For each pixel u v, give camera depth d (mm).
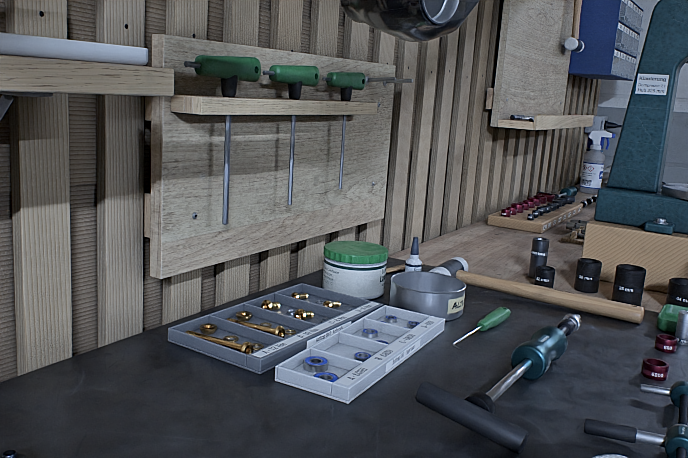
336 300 922
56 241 666
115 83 489
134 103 721
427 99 1347
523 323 894
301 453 544
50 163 646
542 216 1697
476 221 1712
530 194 2114
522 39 1675
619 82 2726
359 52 1097
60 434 548
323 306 860
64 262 678
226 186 769
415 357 756
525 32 1686
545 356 706
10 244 644
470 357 766
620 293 1061
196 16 778
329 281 953
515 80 1679
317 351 716
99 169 708
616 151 1233
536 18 1745
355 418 607
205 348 722
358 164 1076
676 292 1049
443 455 555
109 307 736
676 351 828
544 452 570
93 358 697
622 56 2237
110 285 733
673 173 2670
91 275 732
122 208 730
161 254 738
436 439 580
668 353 820
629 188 1230
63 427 559
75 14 661
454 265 1042
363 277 936
